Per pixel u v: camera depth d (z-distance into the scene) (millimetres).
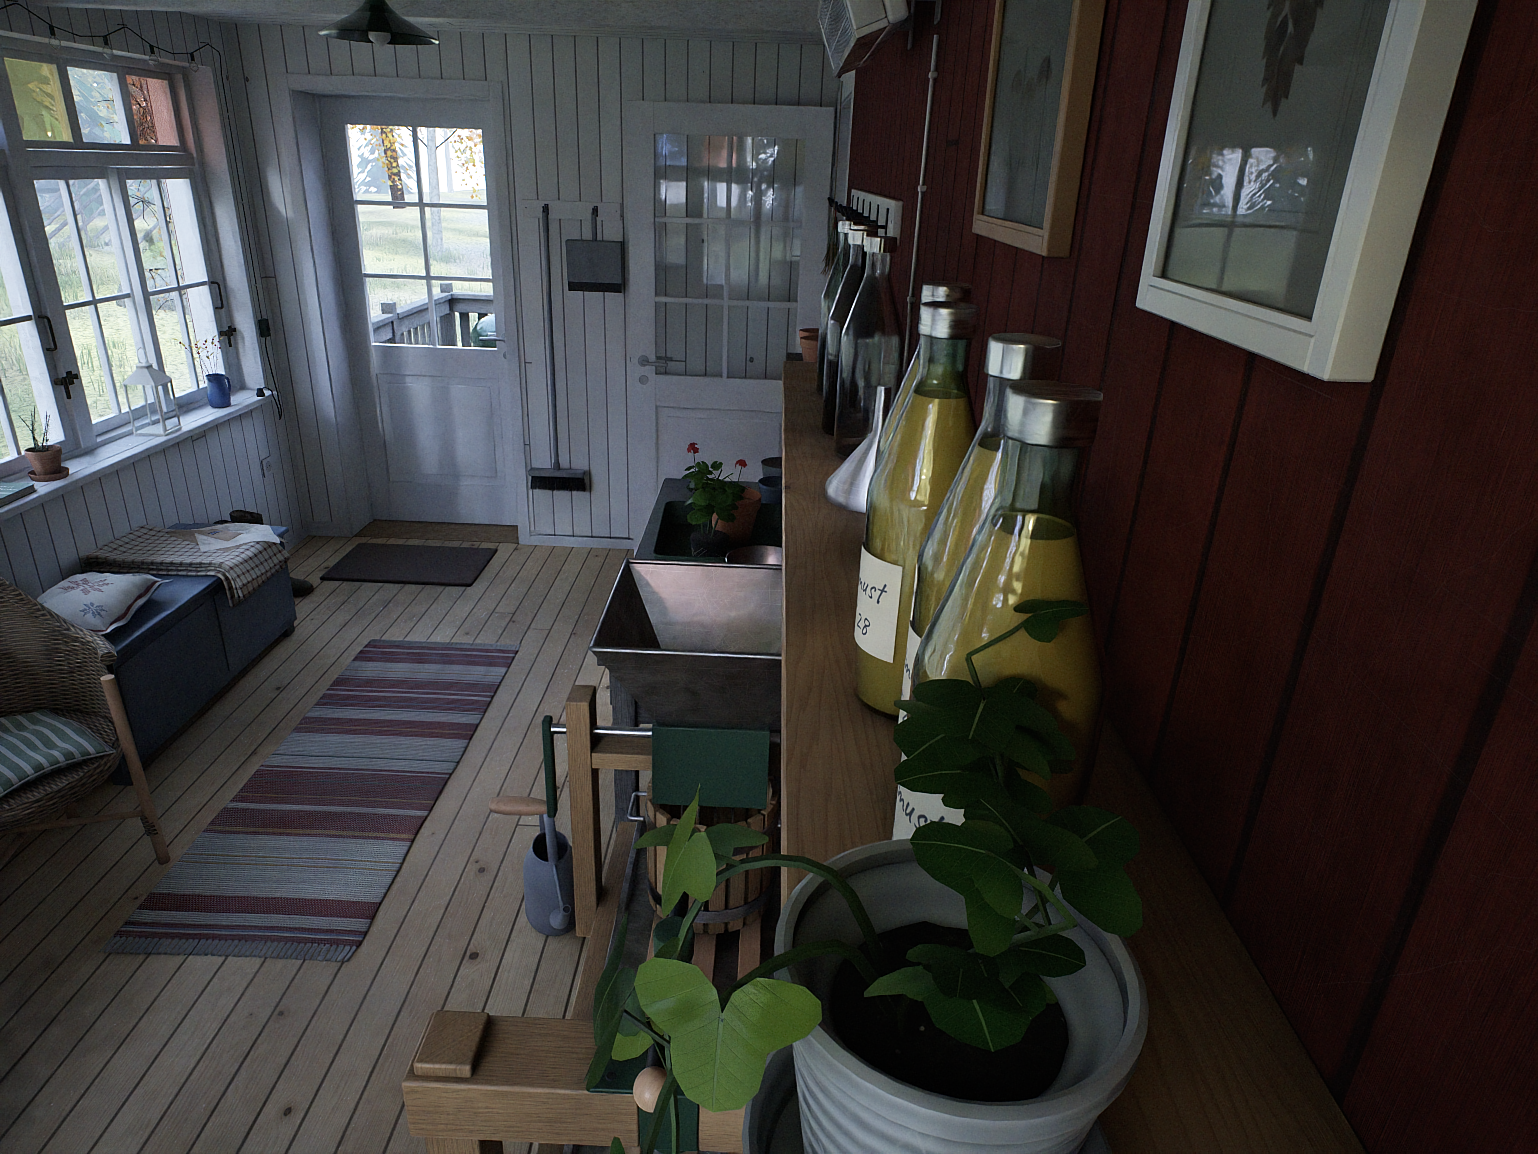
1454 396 301
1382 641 330
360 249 4613
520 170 4225
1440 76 302
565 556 4788
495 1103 966
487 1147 1036
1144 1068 352
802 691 598
